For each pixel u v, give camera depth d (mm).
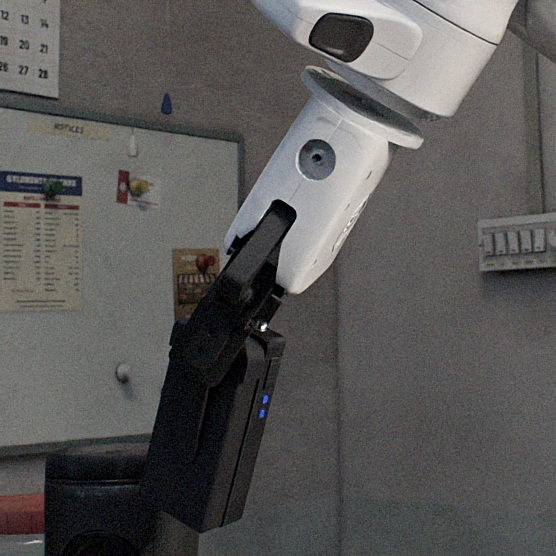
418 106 611
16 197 1811
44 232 1840
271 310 701
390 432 2205
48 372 1815
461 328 2125
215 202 2109
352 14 581
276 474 2155
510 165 2094
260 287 636
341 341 2309
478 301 2107
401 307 2220
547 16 640
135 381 1933
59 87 1911
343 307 2316
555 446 1972
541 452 1988
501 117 2118
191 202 2068
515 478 2016
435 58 602
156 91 2059
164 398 688
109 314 1912
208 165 2107
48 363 1817
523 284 2048
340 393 2296
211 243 2090
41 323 1817
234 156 2156
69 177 1887
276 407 2175
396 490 2181
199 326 644
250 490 2104
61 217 1866
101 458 726
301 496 2194
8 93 1840
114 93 1991
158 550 726
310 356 2256
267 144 2242
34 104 1853
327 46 582
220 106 2165
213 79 2161
